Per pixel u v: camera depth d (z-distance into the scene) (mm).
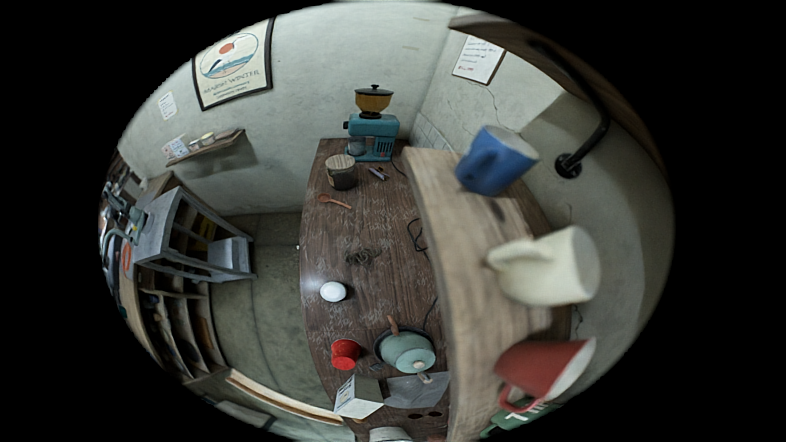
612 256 89
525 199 222
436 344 365
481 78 220
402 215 569
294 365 772
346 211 548
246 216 1382
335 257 468
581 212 146
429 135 583
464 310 129
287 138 696
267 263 1207
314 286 417
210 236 1128
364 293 428
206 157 601
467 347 109
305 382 676
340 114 618
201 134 430
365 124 488
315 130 689
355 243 498
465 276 147
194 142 390
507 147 126
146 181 360
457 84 321
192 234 798
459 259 155
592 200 124
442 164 226
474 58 181
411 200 607
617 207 82
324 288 366
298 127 644
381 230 531
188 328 439
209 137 426
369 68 376
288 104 491
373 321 389
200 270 945
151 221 288
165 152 308
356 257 459
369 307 409
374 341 357
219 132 485
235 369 531
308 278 425
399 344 292
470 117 342
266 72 262
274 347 834
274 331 920
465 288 141
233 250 1002
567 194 167
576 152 121
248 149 684
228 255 948
